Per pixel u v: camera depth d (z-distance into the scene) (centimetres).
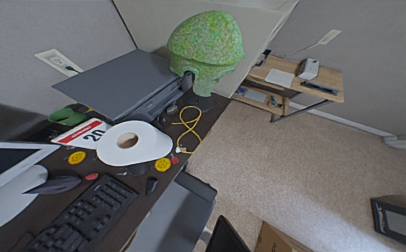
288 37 99.4
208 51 20.8
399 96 100.6
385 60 85.4
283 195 104.2
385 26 72.4
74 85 36.2
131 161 20.6
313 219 95.0
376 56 85.7
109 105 31.9
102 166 36.7
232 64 24.4
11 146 24.0
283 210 97.9
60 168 36.0
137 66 43.4
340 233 90.5
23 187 31.7
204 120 48.2
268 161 121.5
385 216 92.0
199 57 21.9
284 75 96.7
